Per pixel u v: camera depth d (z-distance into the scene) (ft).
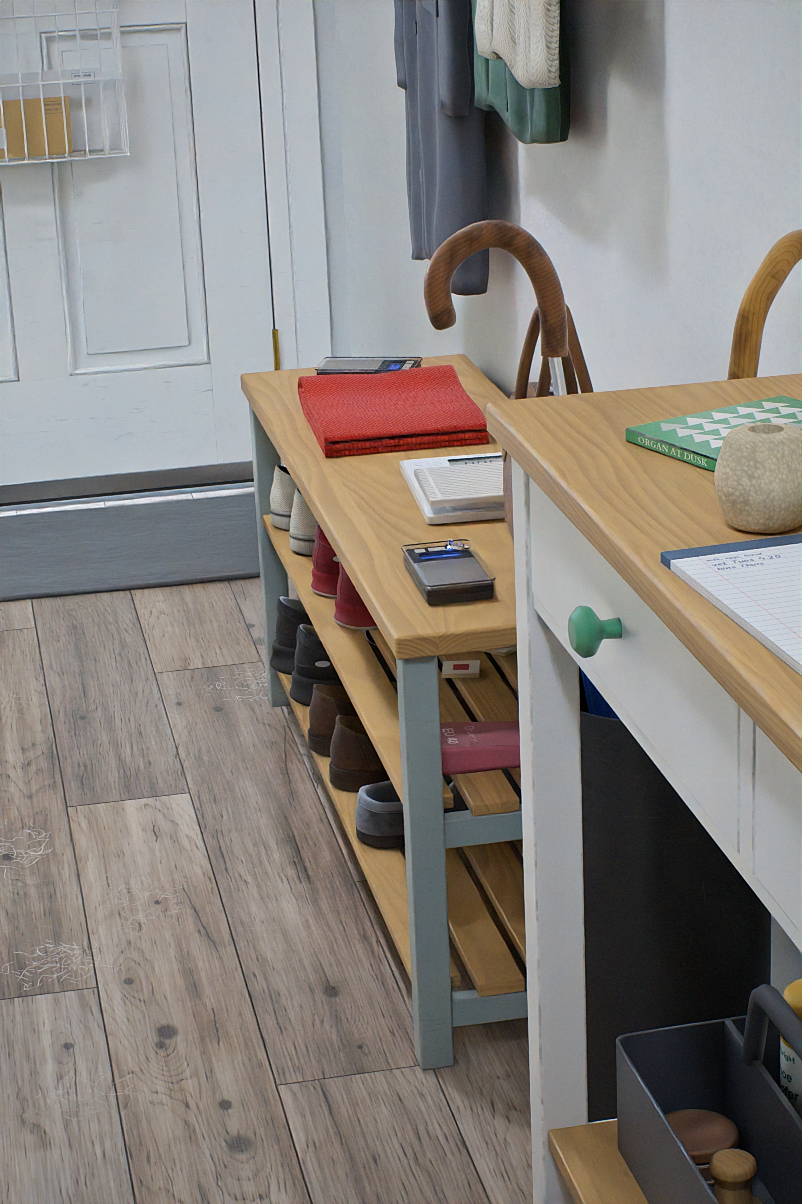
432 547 8.167
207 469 14.641
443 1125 7.764
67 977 8.833
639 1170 6.174
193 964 8.888
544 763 6.145
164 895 9.443
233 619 12.451
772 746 4.253
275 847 9.816
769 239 7.024
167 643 12.155
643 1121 6.084
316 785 10.391
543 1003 6.366
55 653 12.088
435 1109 7.859
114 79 13.418
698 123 7.556
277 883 9.500
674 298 8.007
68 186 14.002
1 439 14.353
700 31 7.437
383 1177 7.494
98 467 14.522
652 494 5.191
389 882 8.826
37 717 11.281
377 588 7.987
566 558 5.590
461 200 10.062
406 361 10.690
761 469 4.815
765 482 4.816
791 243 6.292
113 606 12.727
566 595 5.628
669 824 6.840
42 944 9.091
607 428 5.709
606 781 6.854
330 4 13.914
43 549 13.660
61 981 8.806
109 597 12.868
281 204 14.227
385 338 13.412
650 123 8.060
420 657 7.616
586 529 5.142
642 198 8.246
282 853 9.759
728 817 4.555
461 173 10.029
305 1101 7.942
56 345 14.239
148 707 11.339
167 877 9.595
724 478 4.868
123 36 13.793
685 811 6.829
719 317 7.560
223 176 14.116
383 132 12.818
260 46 13.913
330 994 8.626
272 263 14.328
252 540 13.601
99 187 14.019
